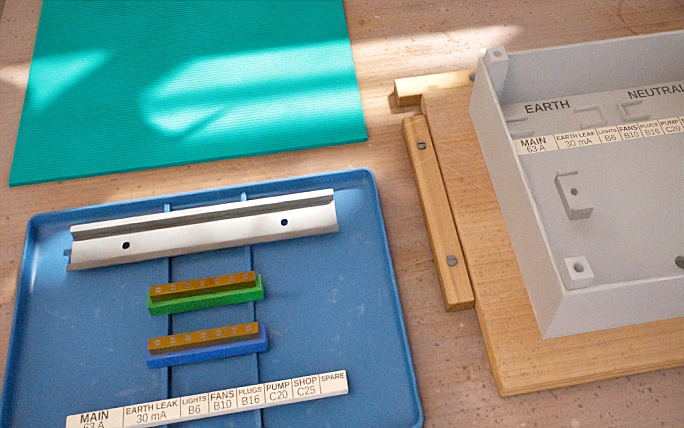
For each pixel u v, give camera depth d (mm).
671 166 499
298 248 481
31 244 479
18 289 452
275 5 629
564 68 515
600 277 448
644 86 545
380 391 422
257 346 424
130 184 520
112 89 571
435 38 607
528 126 523
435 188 499
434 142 523
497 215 481
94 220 496
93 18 622
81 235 478
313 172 524
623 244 462
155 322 450
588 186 490
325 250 480
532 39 604
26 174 522
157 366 423
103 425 398
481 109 502
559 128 521
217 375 429
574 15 622
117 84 574
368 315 451
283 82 573
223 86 571
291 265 473
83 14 626
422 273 473
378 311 453
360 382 425
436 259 468
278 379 427
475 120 520
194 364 434
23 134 545
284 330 446
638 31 608
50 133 545
